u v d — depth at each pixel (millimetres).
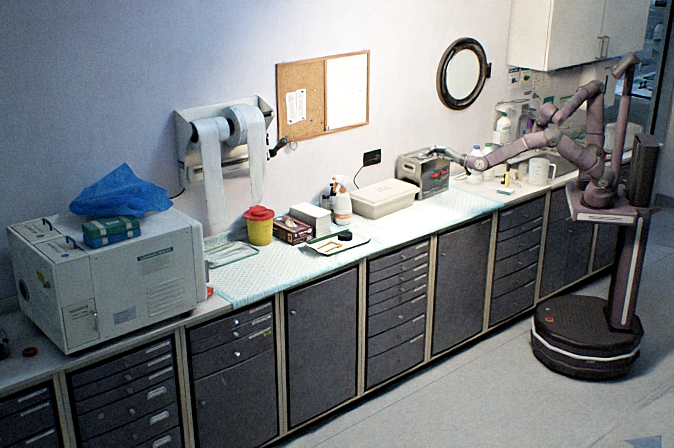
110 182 3062
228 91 3539
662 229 6251
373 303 3840
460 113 4661
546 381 4266
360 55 3986
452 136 4677
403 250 3866
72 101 3076
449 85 4495
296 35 3694
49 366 2789
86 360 2854
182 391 3215
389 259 3811
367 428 3886
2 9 2804
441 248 4069
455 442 3784
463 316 4381
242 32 3493
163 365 3101
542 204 4582
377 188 4183
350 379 3901
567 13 4555
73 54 3022
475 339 4649
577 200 4053
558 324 4334
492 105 4840
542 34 4545
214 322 3206
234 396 3396
